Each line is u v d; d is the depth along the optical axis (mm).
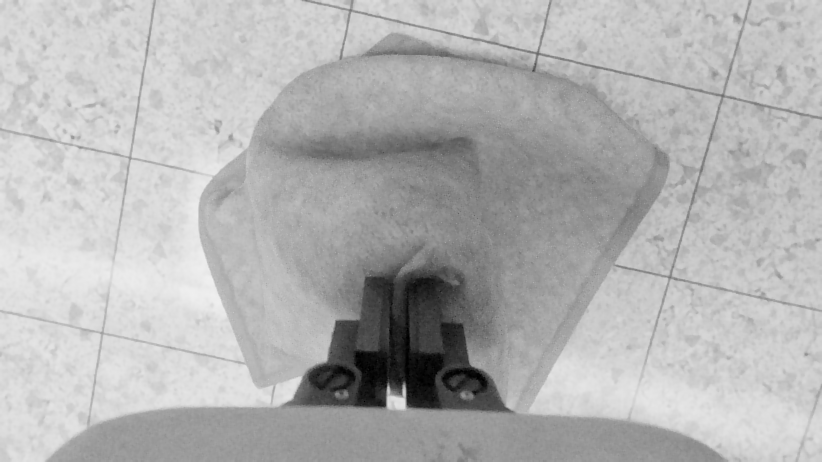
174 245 268
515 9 253
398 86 231
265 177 205
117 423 86
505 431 87
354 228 168
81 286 271
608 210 251
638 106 258
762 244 266
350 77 229
